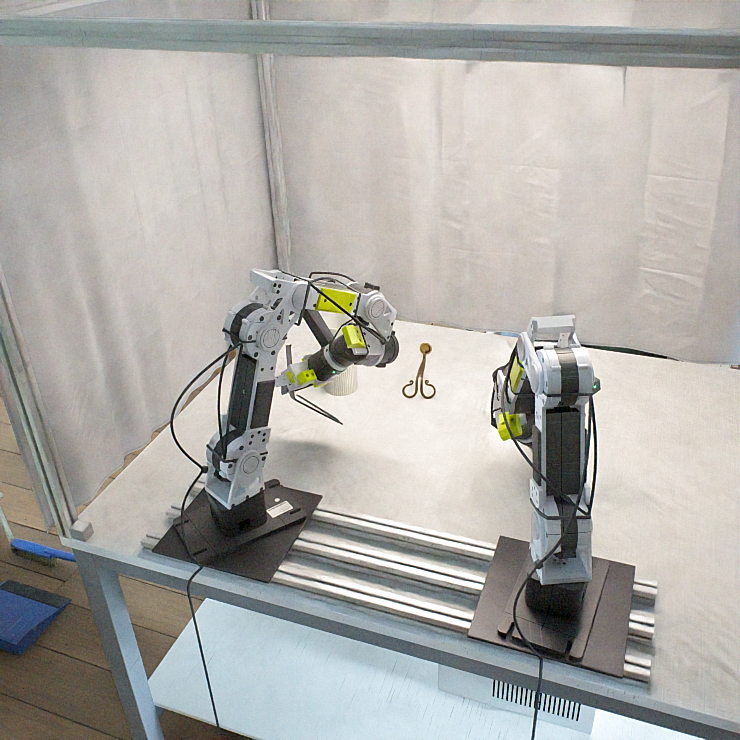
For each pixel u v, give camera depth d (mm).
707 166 1674
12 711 2038
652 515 1457
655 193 1753
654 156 1715
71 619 2291
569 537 1145
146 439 1692
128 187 1509
